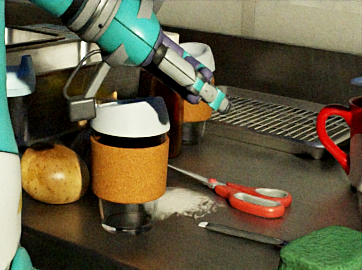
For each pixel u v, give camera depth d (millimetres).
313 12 1434
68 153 901
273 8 1481
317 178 1053
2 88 431
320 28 1431
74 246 808
